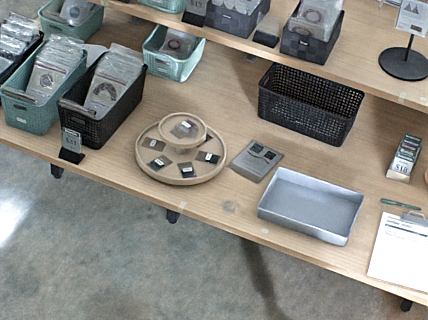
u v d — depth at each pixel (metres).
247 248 3.446
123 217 3.504
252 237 2.834
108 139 3.074
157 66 3.310
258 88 3.350
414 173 3.093
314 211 2.917
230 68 3.422
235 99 3.293
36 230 3.416
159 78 3.343
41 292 3.207
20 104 2.981
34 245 3.361
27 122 3.033
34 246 3.358
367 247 2.829
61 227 3.438
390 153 3.156
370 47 2.971
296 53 2.878
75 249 3.367
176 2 2.992
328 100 3.237
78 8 3.466
